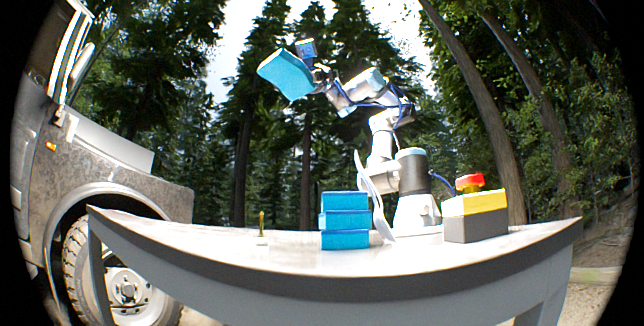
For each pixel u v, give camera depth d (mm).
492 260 88
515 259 81
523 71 2605
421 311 98
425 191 448
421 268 107
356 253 205
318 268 133
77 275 201
